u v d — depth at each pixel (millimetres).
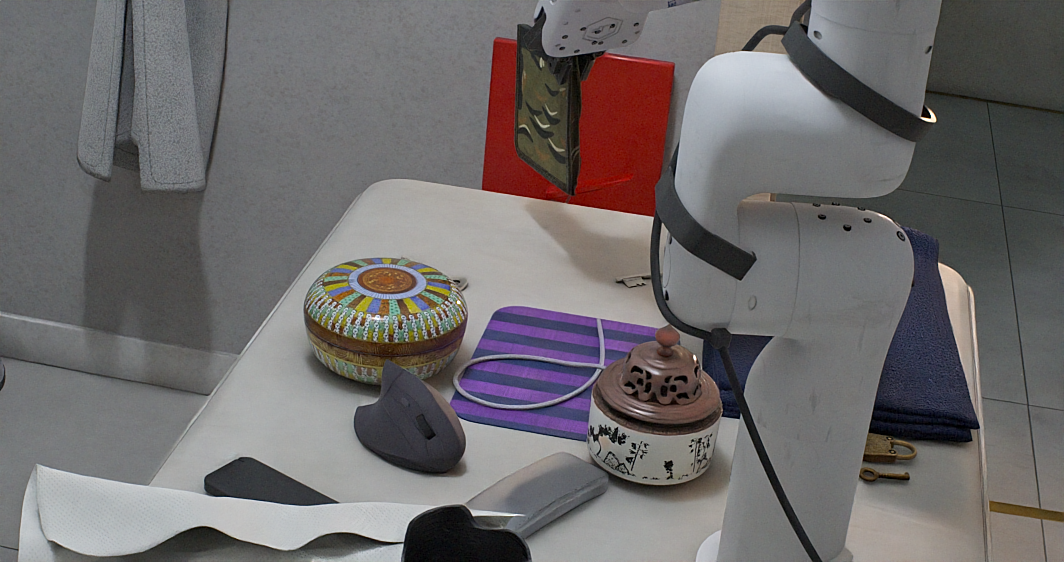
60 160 2594
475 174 2480
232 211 2577
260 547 1196
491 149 2429
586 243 1863
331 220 2553
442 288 1565
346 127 2485
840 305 1178
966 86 4336
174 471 1409
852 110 1124
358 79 2451
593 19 1615
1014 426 2856
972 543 1422
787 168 1137
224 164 2546
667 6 1466
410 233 1851
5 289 2712
